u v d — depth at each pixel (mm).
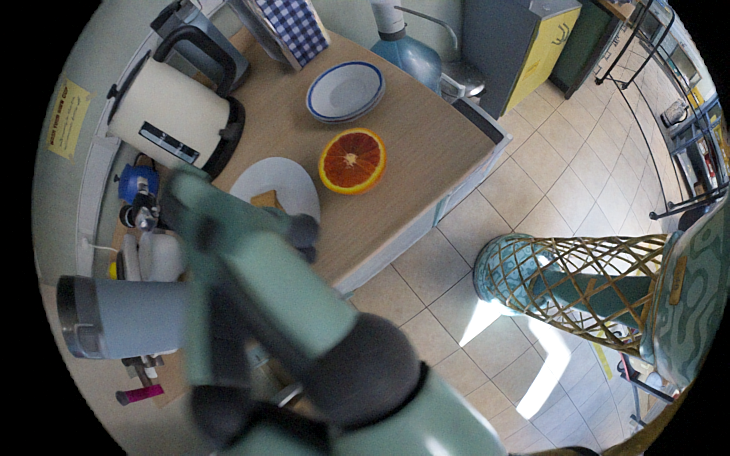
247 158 279
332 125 258
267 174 252
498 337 919
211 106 231
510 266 822
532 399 769
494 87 930
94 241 240
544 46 596
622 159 897
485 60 825
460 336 961
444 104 235
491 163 833
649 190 790
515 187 1047
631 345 129
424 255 1077
